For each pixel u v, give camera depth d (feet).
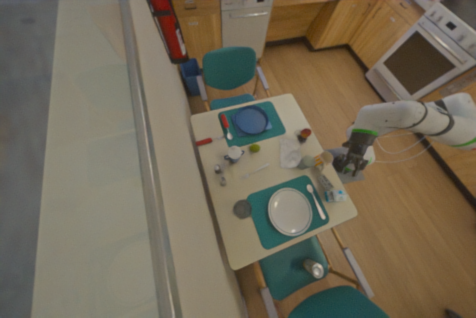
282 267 3.235
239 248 2.455
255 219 2.625
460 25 4.682
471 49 4.620
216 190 2.750
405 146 6.465
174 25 3.123
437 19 4.994
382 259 4.826
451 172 6.065
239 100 4.725
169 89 2.280
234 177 2.863
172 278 0.463
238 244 2.474
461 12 4.823
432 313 4.427
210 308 1.115
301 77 7.407
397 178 5.892
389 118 1.964
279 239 2.545
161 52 2.621
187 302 0.772
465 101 2.276
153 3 2.746
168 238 0.516
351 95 7.260
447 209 5.611
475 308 4.563
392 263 4.809
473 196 5.703
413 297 4.529
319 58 8.020
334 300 2.622
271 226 2.607
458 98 2.328
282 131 3.308
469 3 5.099
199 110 6.236
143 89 0.720
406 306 4.434
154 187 0.528
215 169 2.614
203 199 2.402
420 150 6.457
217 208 2.643
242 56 3.779
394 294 4.515
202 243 1.466
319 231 2.649
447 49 4.910
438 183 5.966
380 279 4.623
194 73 6.434
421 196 5.709
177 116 2.274
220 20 5.249
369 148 3.074
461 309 4.523
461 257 5.050
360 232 5.062
